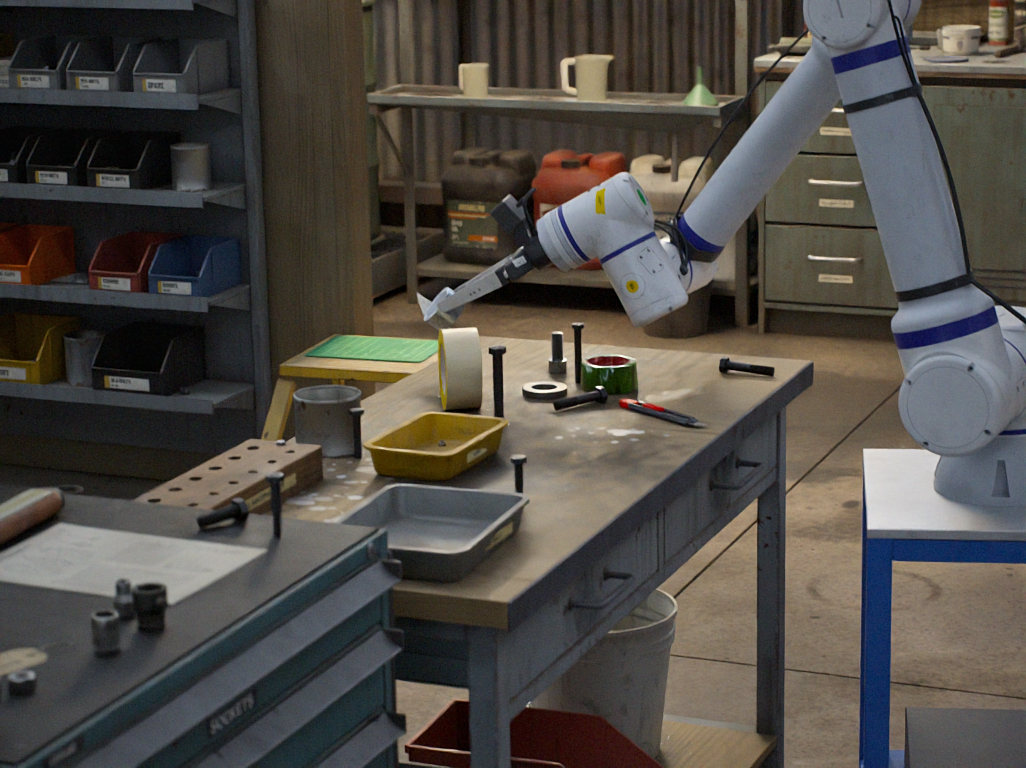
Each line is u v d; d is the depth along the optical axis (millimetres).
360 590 2795
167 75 6049
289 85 6221
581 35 9002
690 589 5688
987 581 5700
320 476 3511
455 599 3020
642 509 3411
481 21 9135
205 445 6524
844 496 6376
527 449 3651
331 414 3620
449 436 3682
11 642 2534
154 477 6646
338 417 3624
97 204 6483
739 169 3989
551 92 8346
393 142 8503
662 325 8141
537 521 3306
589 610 3361
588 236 3980
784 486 4174
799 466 6653
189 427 6531
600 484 3469
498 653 3063
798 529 6112
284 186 6292
